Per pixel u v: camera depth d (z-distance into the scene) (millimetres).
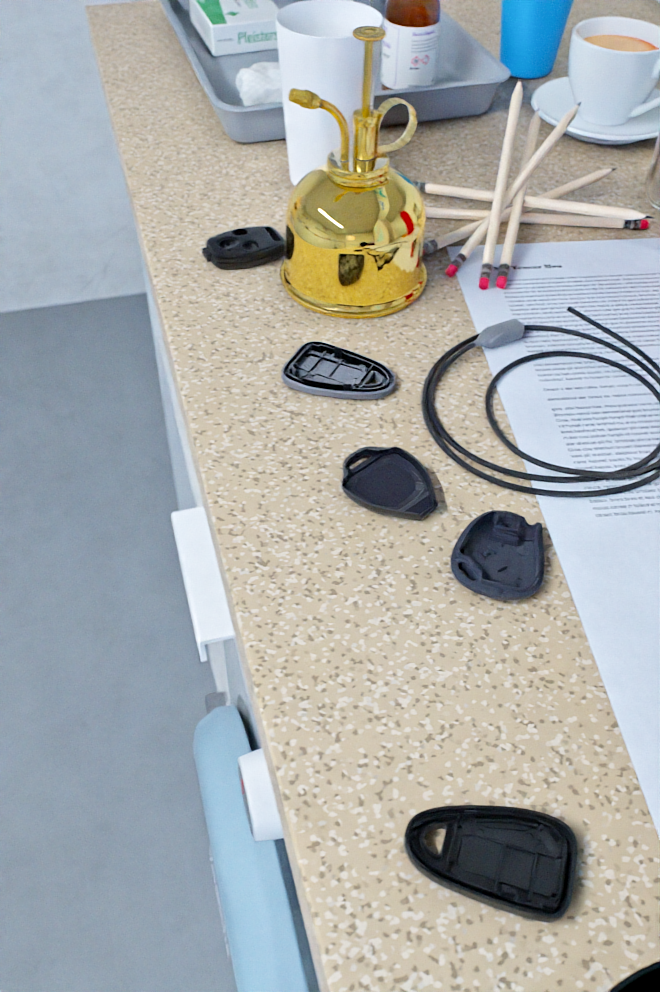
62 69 1809
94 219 2049
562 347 571
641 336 580
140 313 2154
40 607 1559
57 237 2056
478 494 482
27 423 1881
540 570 438
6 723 1406
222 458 498
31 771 1352
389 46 780
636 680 404
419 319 590
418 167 734
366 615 426
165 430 1873
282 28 620
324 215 554
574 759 377
